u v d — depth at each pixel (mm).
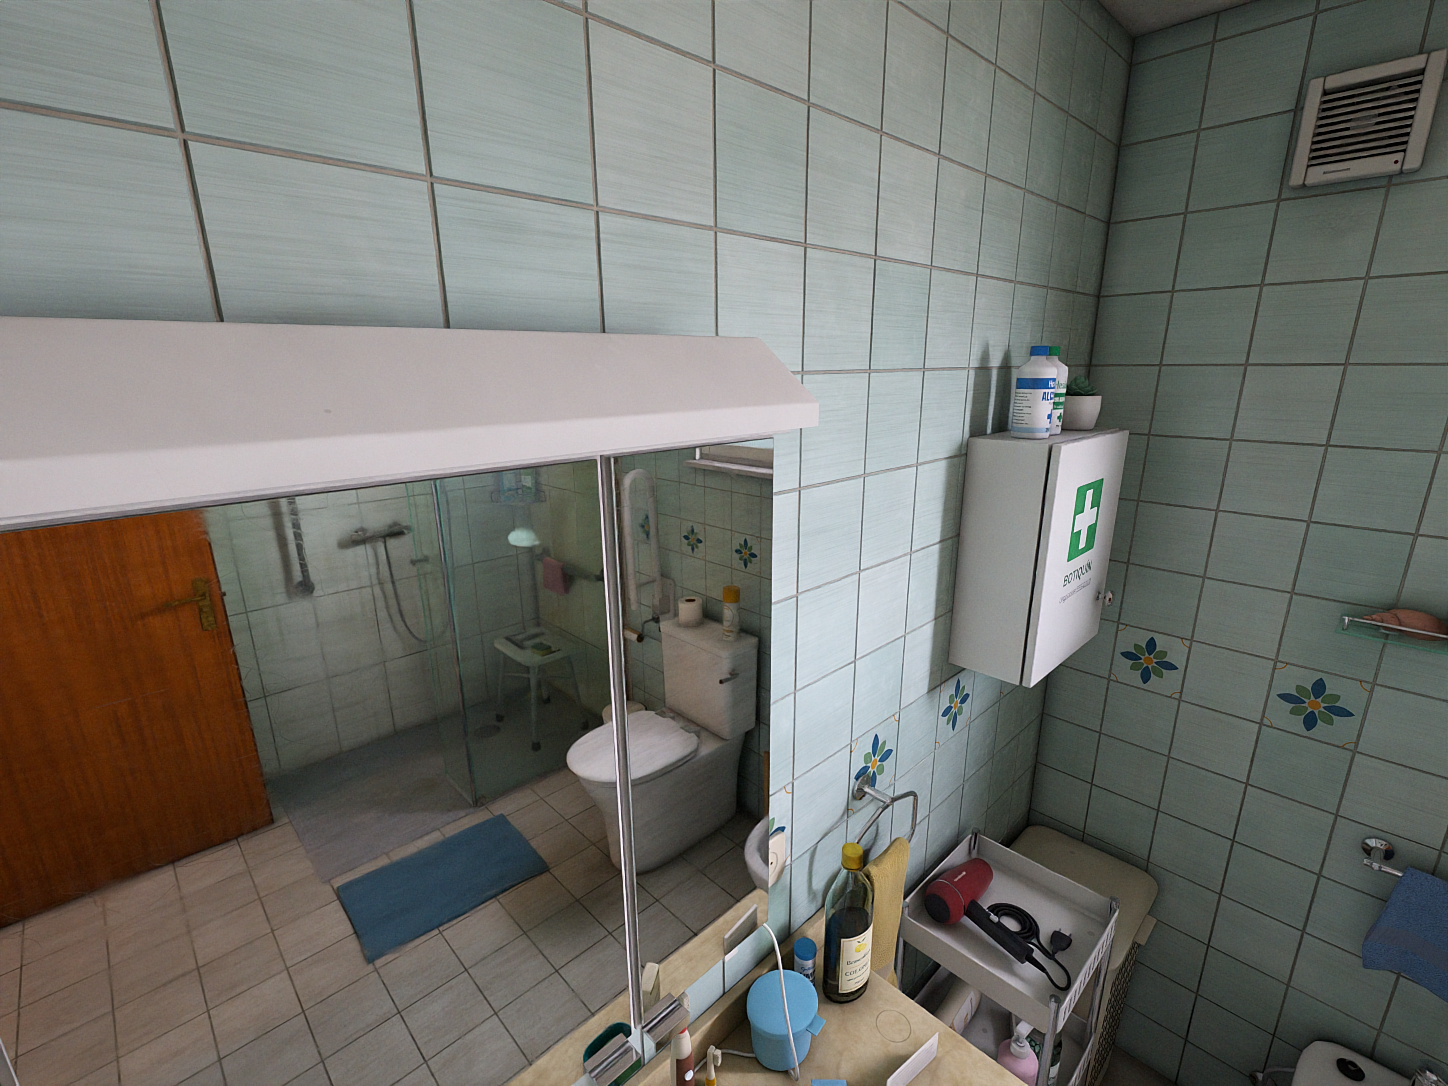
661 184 650
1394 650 1266
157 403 289
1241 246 1311
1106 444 1240
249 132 429
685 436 470
